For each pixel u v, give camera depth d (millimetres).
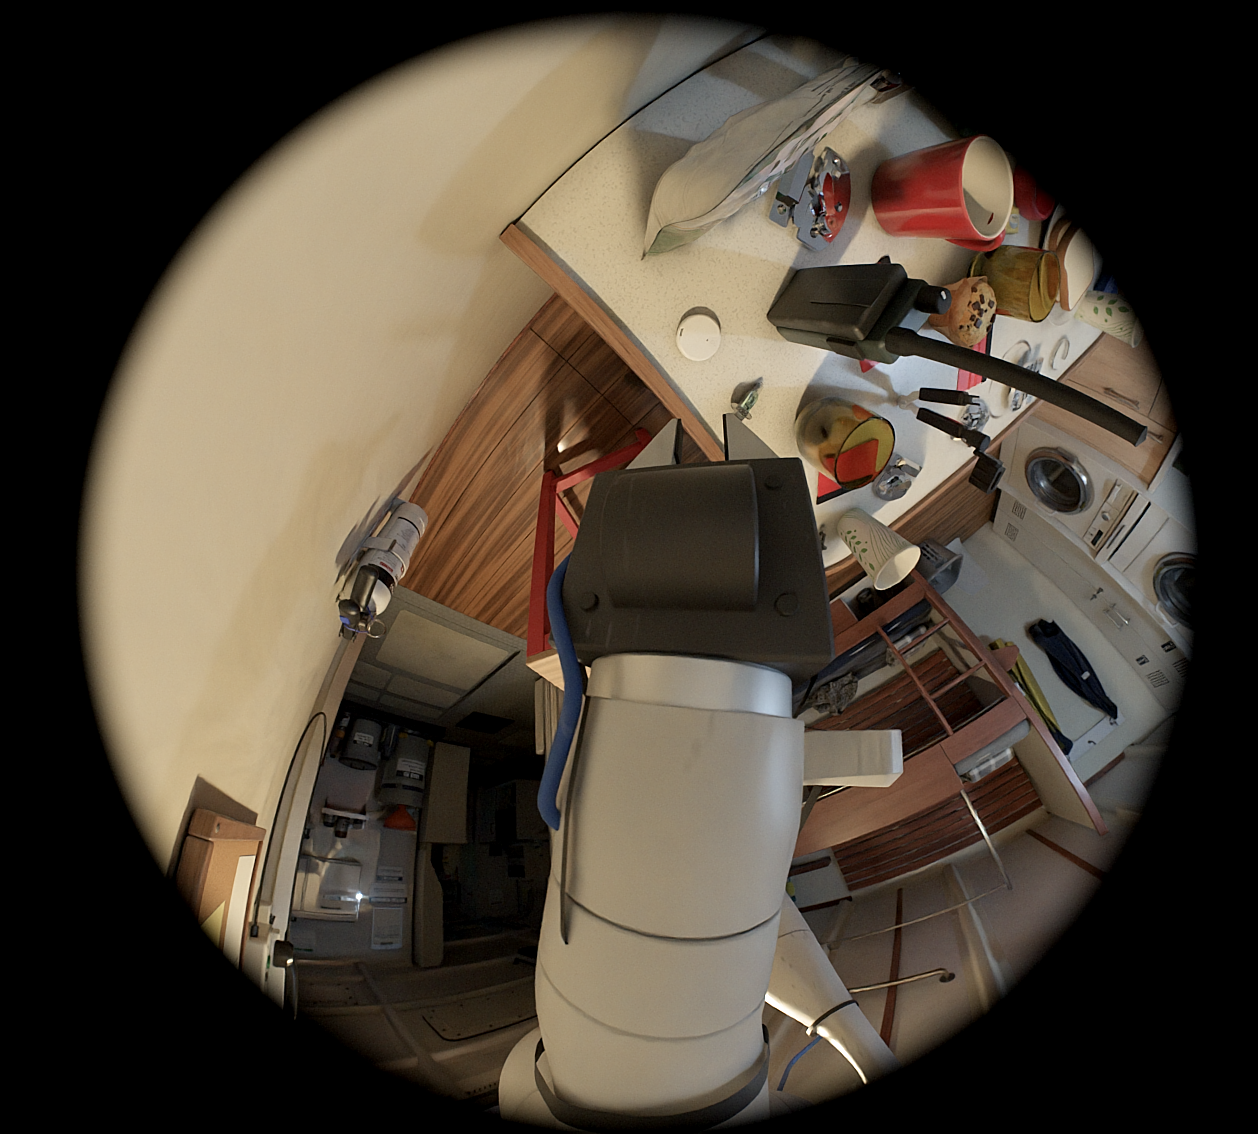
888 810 1133
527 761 3319
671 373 249
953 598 1861
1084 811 522
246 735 172
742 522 70
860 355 160
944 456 363
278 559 150
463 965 1263
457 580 1281
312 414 109
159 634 51
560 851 63
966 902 663
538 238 159
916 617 1510
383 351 140
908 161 97
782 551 84
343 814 1498
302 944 801
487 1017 710
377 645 1472
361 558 479
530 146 82
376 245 69
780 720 66
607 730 68
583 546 105
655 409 954
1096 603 965
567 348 777
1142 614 632
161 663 54
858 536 380
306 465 132
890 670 2008
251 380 58
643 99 92
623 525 79
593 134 105
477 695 2012
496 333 423
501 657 1732
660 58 58
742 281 200
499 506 1086
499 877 3286
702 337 224
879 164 121
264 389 66
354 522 332
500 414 867
